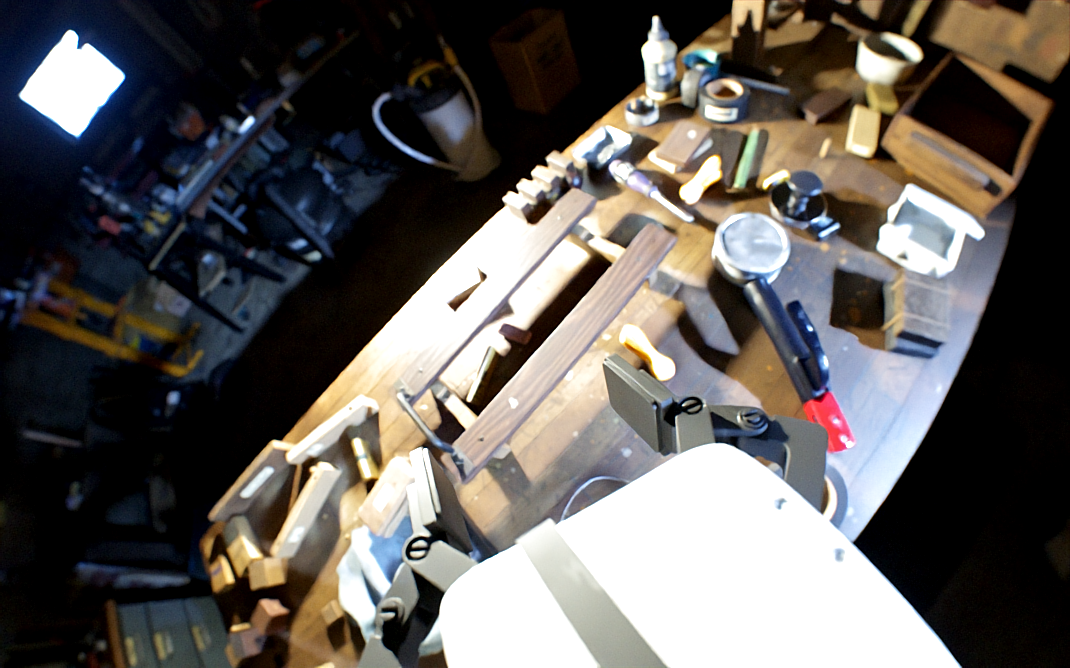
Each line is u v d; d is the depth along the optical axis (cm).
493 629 7.2
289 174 179.0
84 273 264.1
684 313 49.1
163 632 102.1
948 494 76.1
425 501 11.8
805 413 38.3
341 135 283.1
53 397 170.3
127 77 210.1
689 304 49.3
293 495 61.0
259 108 163.5
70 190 220.1
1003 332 73.0
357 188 256.4
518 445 50.4
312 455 61.5
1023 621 49.6
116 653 79.8
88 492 122.7
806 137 51.8
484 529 47.2
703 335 47.0
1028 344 76.6
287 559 56.1
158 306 286.9
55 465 145.2
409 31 188.8
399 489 50.3
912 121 37.1
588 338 47.5
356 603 45.7
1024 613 50.4
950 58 37.2
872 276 40.3
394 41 187.1
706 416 11.5
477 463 46.2
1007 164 34.2
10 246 192.8
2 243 185.7
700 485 8.7
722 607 5.9
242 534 58.4
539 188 62.1
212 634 119.5
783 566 6.1
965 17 35.6
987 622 55.5
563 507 45.0
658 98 66.4
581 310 49.4
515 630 7.0
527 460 49.1
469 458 46.8
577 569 7.8
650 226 50.6
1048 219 70.5
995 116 37.0
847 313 40.2
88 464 132.0
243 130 164.5
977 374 83.3
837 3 54.2
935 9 39.1
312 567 53.7
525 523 45.8
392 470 52.0
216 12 218.8
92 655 79.7
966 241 35.4
